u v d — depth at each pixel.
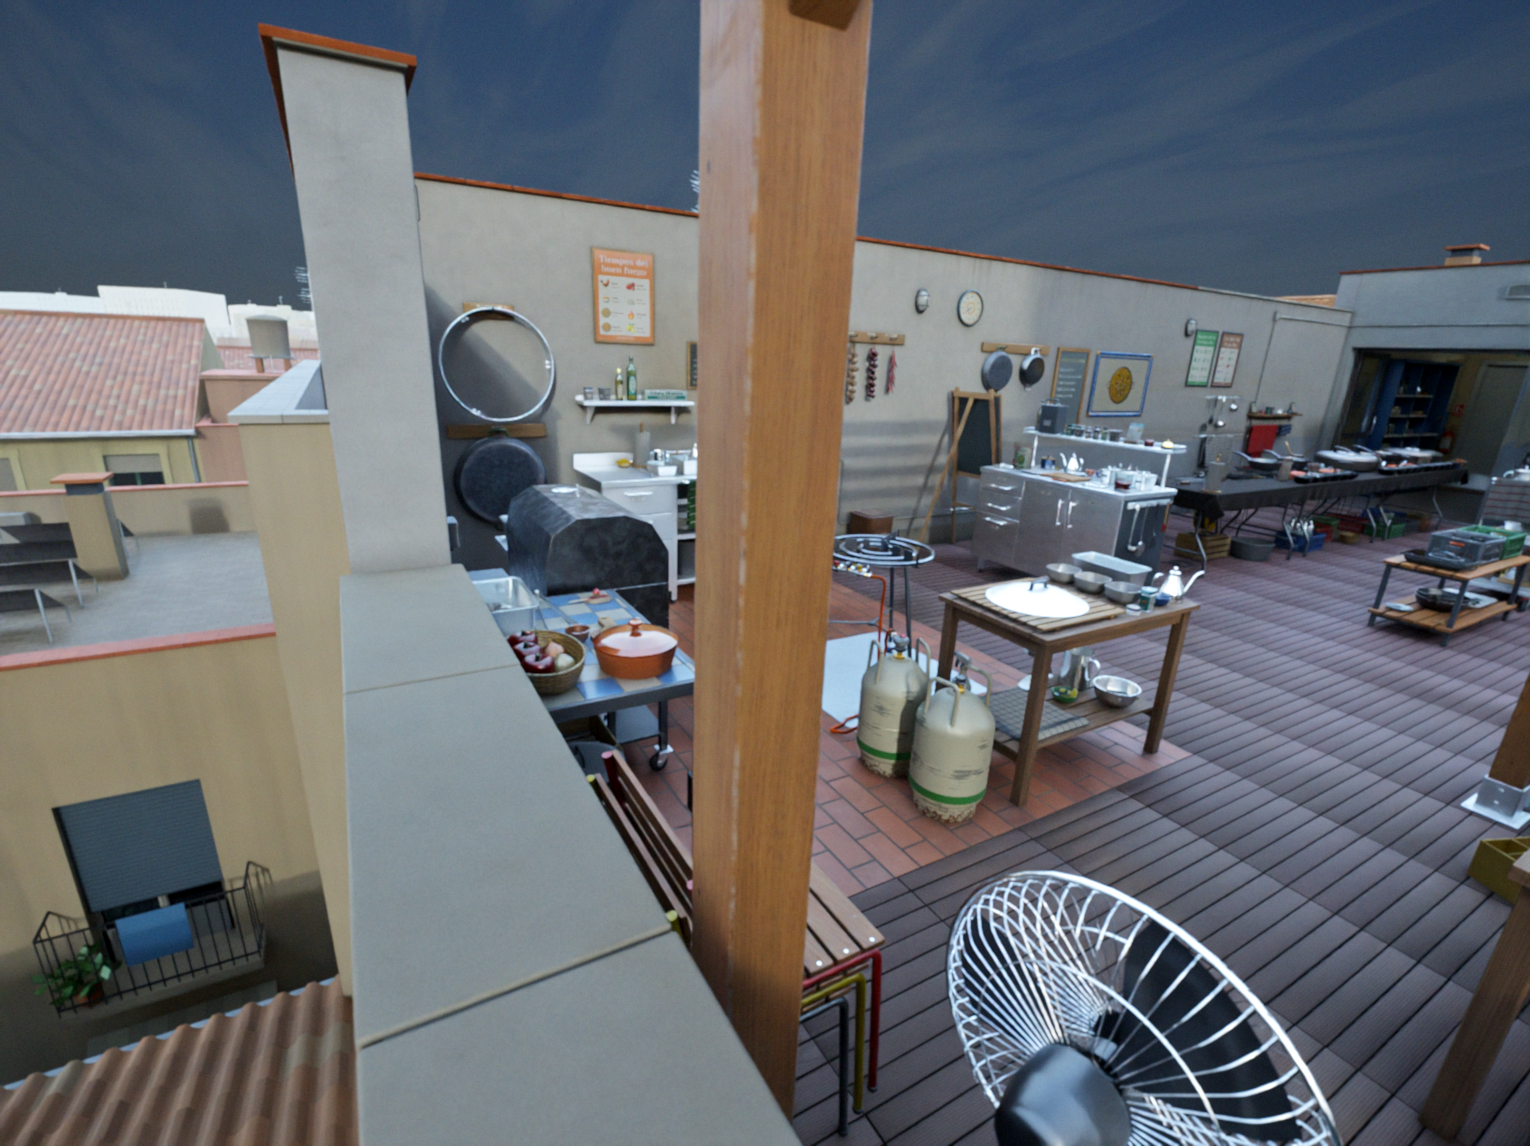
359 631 1.522
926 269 6.041
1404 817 2.904
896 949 2.154
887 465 6.435
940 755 2.663
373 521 1.891
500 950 0.733
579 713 1.760
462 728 1.155
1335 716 3.758
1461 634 5.073
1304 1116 1.706
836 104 0.598
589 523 2.551
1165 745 3.397
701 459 0.730
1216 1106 0.649
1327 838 2.753
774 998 0.888
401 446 1.873
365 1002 0.668
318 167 1.626
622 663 1.869
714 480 0.710
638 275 4.858
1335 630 5.053
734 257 0.623
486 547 4.885
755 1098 0.596
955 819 2.756
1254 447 9.316
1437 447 12.449
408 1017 0.655
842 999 1.480
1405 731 3.624
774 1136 0.568
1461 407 12.197
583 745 2.266
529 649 1.829
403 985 0.688
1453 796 3.065
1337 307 9.903
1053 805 2.896
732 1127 0.573
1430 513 8.573
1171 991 0.687
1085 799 2.949
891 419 6.310
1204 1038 0.660
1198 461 8.907
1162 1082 0.690
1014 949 0.802
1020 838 2.685
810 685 0.769
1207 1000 0.633
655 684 1.875
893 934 2.210
